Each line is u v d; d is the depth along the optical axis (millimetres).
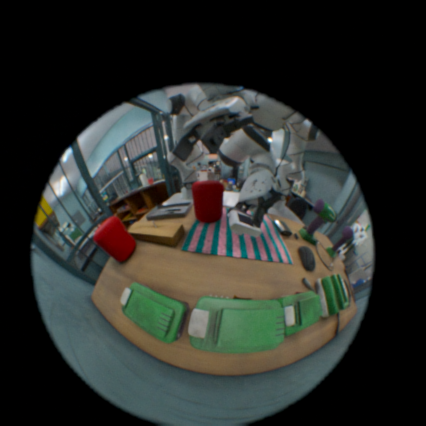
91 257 312
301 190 1081
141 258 231
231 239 242
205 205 226
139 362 59
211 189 187
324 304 73
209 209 236
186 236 261
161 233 229
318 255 177
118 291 169
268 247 217
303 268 166
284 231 233
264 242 229
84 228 1548
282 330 54
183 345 109
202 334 72
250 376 54
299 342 64
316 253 187
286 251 204
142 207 1540
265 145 83
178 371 71
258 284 166
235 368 73
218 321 80
